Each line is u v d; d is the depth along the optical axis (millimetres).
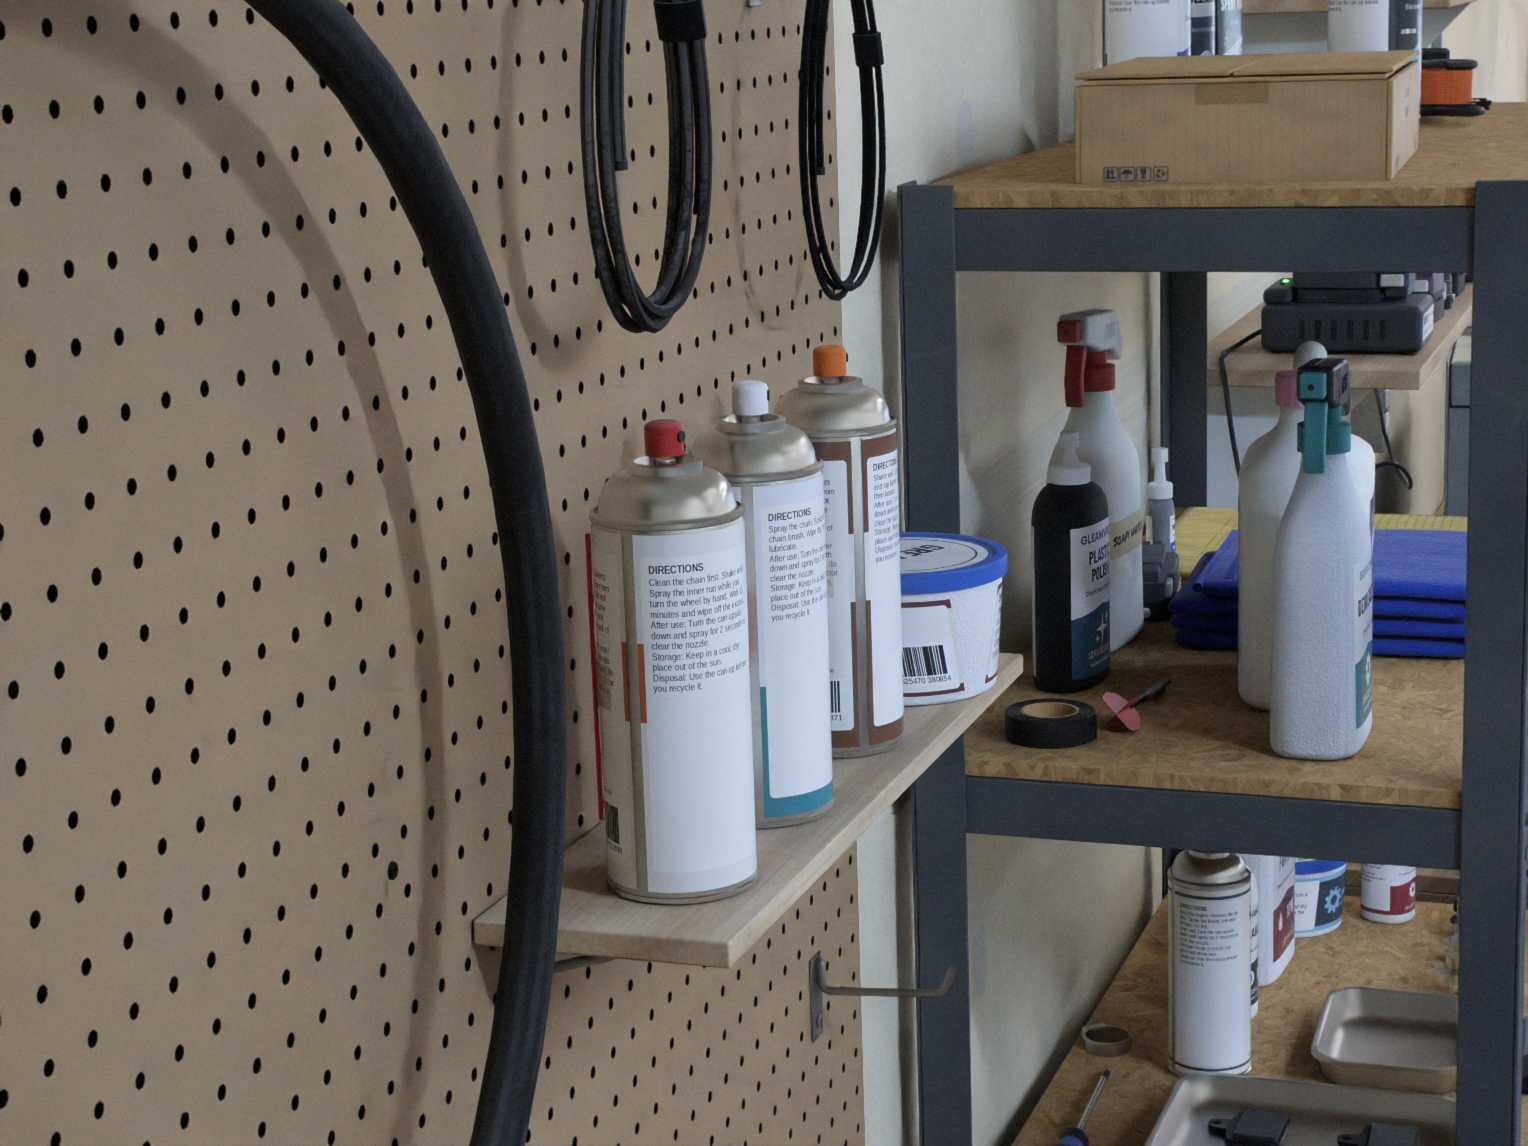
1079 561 1988
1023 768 1841
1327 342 2780
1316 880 2562
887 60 1801
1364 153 1730
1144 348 2605
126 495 928
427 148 982
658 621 1176
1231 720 1923
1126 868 2625
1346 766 1807
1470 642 1719
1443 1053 2296
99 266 907
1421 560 2119
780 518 1274
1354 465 1894
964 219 1772
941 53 1919
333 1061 1083
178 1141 976
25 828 881
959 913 1874
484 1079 1101
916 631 1495
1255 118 1744
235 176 986
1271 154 1746
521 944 1109
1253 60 1883
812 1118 1661
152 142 934
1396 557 2131
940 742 1452
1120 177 1776
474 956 1201
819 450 1380
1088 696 1998
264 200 1006
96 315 907
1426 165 1830
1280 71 1735
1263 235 1711
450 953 1178
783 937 1596
